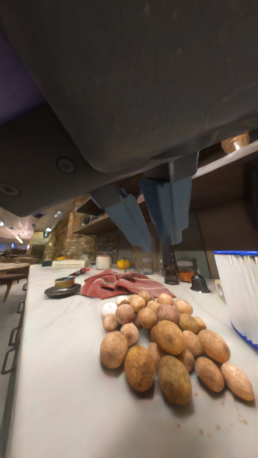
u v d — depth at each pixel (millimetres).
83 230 916
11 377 546
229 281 141
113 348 96
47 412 69
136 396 77
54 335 133
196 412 69
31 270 584
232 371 80
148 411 70
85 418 67
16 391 83
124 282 269
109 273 312
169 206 56
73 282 276
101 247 1027
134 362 84
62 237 3141
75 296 246
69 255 1797
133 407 71
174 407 71
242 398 73
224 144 301
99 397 76
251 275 119
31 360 103
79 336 131
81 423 65
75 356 106
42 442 59
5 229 5877
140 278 362
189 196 54
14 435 62
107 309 162
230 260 138
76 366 97
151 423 65
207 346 94
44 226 5276
